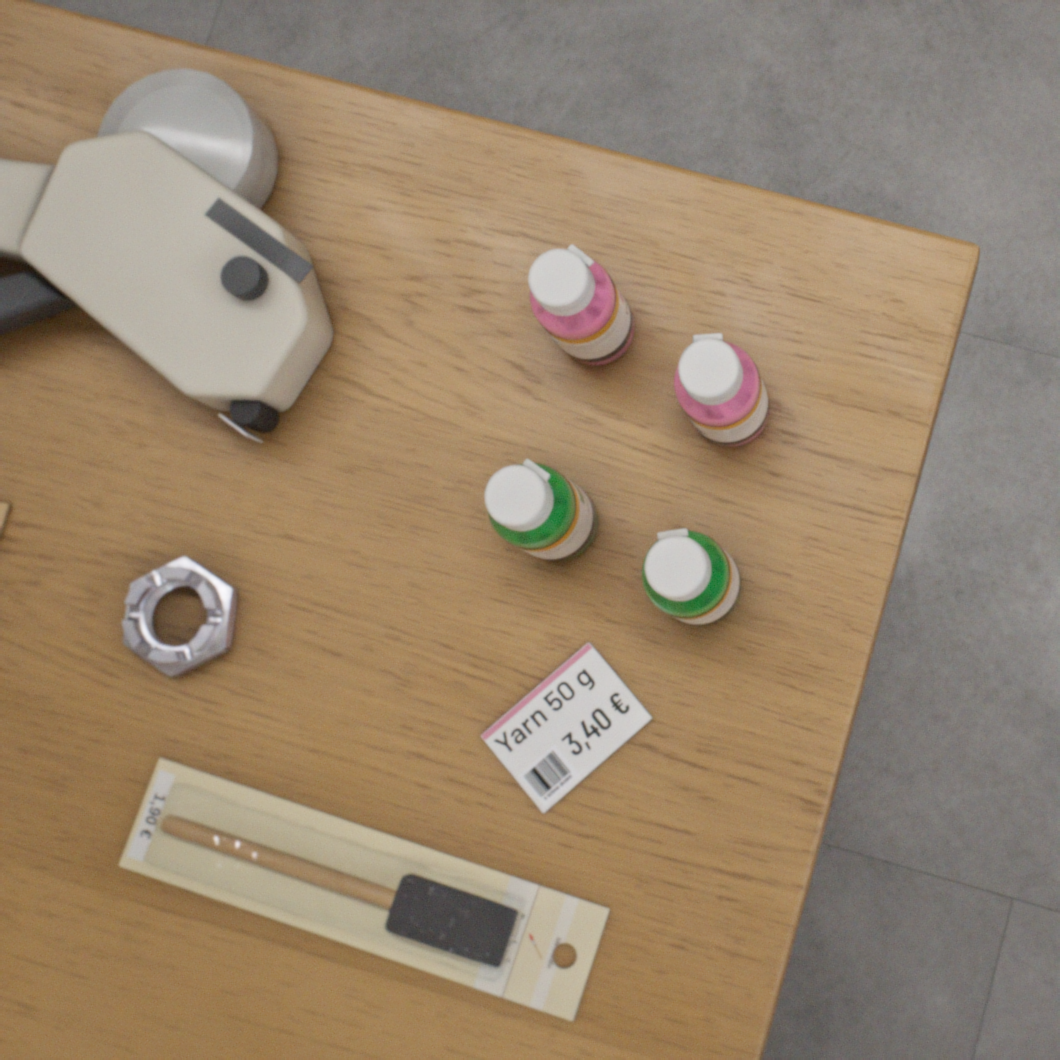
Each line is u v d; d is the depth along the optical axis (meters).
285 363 0.800
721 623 0.806
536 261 0.744
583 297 0.745
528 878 0.787
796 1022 1.532
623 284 0.840
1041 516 1.611
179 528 0.824
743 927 0.780
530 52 1.717
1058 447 1.623
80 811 0.800
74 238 0.810
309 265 0.802
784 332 0.832
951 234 1.666
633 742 0.797
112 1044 0.780
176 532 0.824
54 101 0.868
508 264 0.844
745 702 0.799
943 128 1.687
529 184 0.851
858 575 0.809
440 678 0.806
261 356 0.795
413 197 0.852
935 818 1.562
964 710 1.579
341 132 0.860
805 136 1.690
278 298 0.801
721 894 0.783
